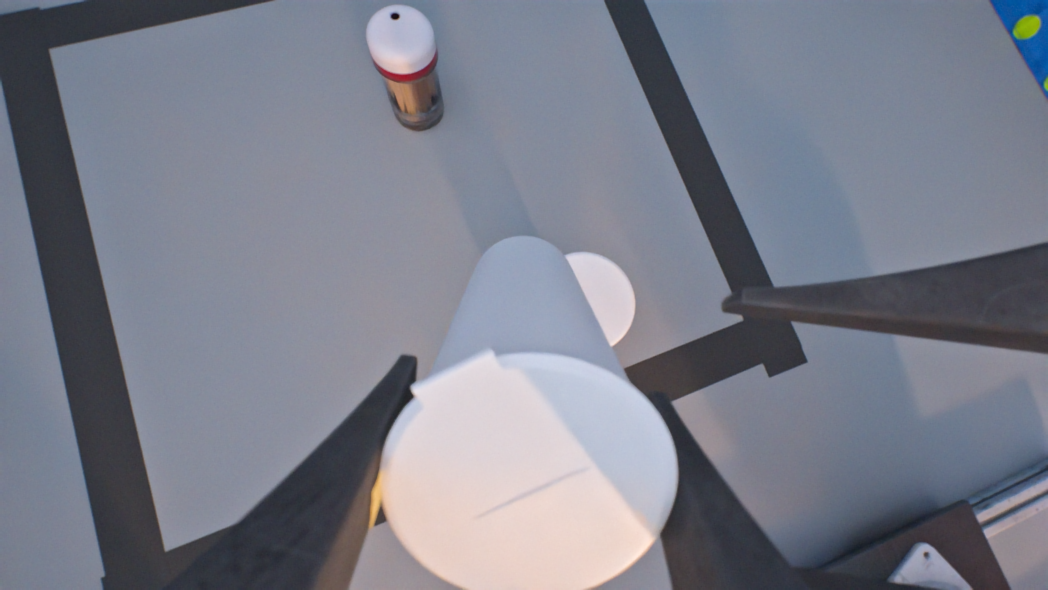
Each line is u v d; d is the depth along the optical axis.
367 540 0.318
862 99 0.428
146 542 0.305
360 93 0.381
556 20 0.412
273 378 0.332
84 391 0.318
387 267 0.355
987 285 0.095
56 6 0.369
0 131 0.347
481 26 0.403
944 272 0.097
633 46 0.414
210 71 0.372
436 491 0.077
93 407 0.317
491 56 0.399
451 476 0.076
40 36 0.363
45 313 0.326
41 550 0.299
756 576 0.063
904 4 0.454
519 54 0.402
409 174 0.371
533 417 0.073
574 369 0.070
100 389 0.320
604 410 0.072
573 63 0.405
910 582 0.316
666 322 0.369
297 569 0.054
